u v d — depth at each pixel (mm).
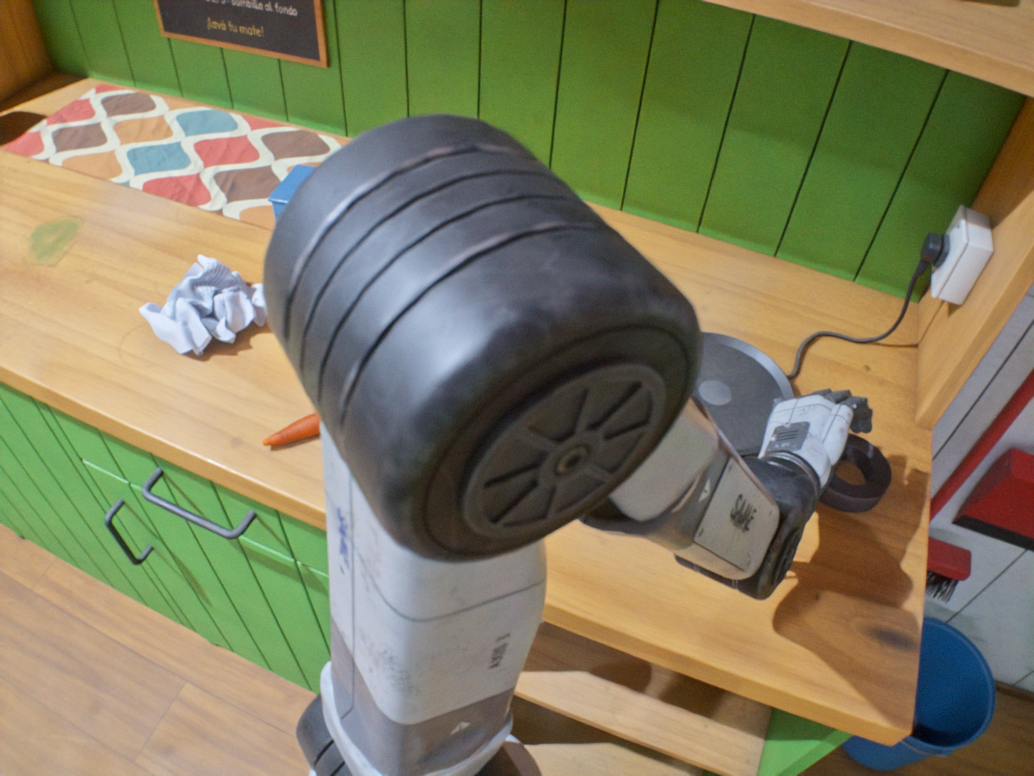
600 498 229
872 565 693
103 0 1110
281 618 1082
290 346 205
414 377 161
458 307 162
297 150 1104
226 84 1146
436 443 162
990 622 1366
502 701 361
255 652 1307
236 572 1014
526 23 897
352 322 177
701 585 673
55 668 1430
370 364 171
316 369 190
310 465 735
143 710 1395
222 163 1074
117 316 857
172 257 931
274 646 1218
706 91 871
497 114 1006
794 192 918
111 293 882
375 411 169
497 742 398
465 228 174
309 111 1124
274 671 1354
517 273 164
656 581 673
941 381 765
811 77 809
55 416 889
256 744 1374
